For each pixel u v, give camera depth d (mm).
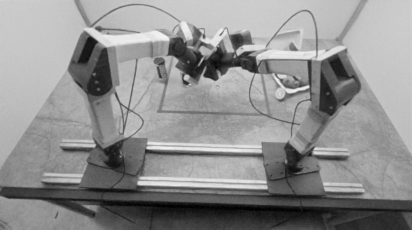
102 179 702
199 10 1166
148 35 549
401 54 874
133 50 514
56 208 1347
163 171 759
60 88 1002
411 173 769
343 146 834
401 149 830
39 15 904
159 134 854
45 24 938
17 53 808
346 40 1237
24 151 798
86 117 900
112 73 477
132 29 1275
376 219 1329
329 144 838
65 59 1073
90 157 739
